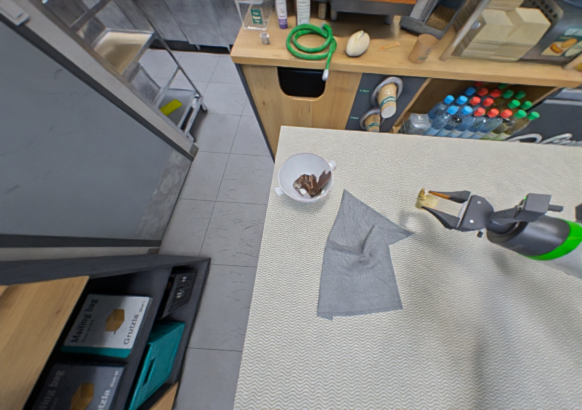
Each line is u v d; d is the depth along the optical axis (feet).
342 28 2.132
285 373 1.296
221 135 5.262
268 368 1.304
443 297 1.524
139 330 2.302
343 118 2.716
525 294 1.554
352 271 1.548
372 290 1.525
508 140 2.905
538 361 1.370
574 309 1.519
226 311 3.532
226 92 5.986
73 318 2.361
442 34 1.960
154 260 2.811
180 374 3.140
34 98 2.067
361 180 1.954
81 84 2.468
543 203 0.778
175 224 4.181
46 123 2.173
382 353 1.360
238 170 4.810
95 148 2.677
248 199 4.487
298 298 1.488
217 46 6.991
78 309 2.402
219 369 3.183
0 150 1.867
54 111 2.232
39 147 2.131
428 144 2.183
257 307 1.453
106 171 2.842
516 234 0.940
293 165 1.730
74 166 2.456
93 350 2.154
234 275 3.792
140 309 2.333
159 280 2.569
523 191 1.963
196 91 5.037
